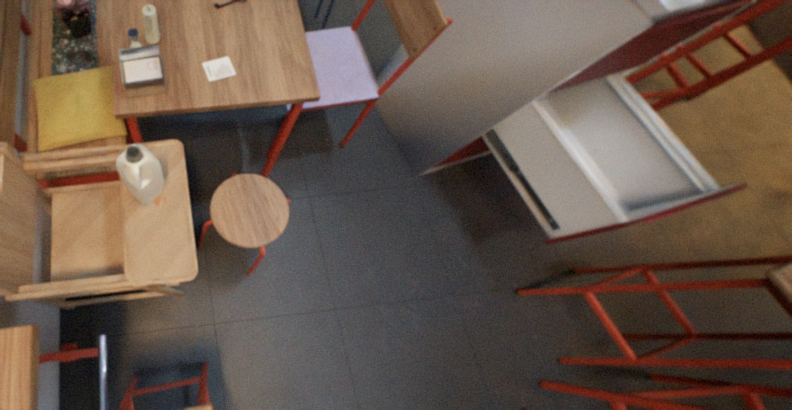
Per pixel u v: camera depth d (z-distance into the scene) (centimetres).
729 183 179.0
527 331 156.7
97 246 113.1
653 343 154.8
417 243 169.9
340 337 156.3
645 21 88.7
